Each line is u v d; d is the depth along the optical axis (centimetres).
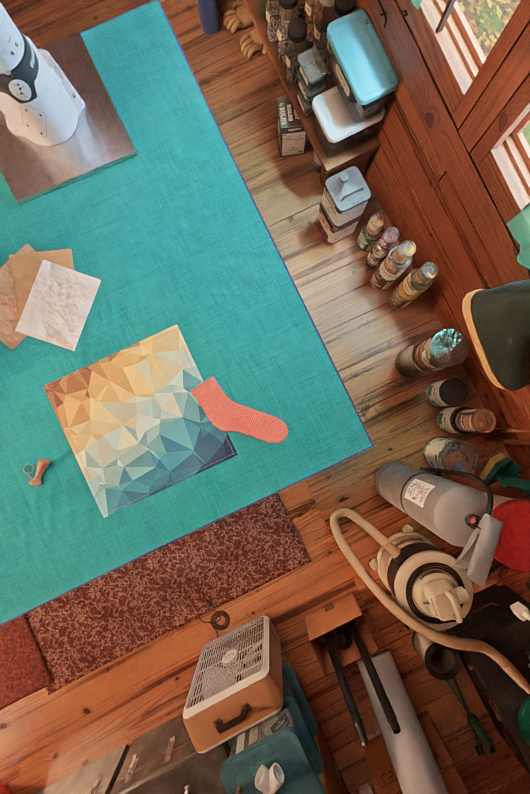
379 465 164.5
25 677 159.0
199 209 79.4
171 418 77.3
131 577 161.2
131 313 78.4
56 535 76.4
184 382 77.7
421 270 134.9
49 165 78.3
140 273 78.7
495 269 122.4
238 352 78.2
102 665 159.6
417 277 138.8
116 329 78.2
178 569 161.4
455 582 129.5
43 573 76.1
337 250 168.3
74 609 160.5
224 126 170.2
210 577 161.4
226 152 79.9
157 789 135.7
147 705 159.7
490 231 115.2
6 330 77.9
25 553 76.2
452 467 145.5
